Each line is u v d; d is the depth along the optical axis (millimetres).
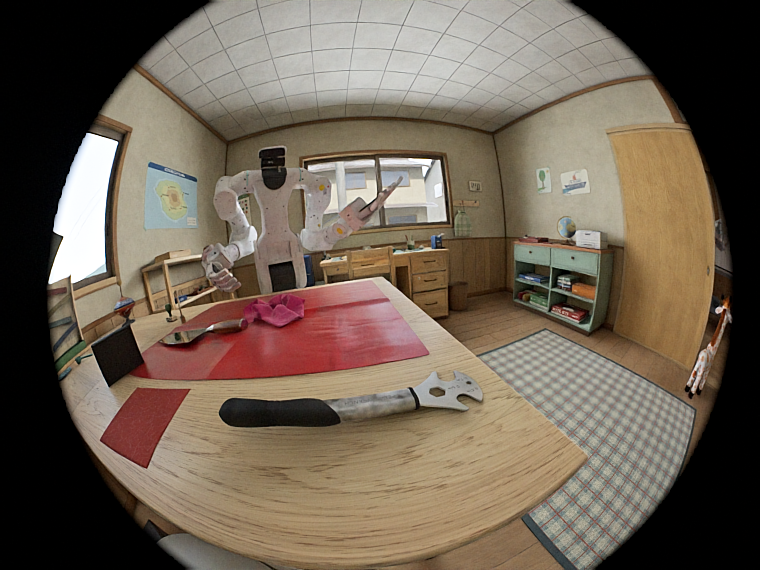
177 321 488
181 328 407
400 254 1964
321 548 52
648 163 503
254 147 1835
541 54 566
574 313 1546
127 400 106
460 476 104
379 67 1126
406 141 2235
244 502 71
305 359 278
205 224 1535
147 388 153
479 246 2771
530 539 229
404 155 2309
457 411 168
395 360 265
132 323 486
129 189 457
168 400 150
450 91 1502
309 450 134
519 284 2354
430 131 2255
